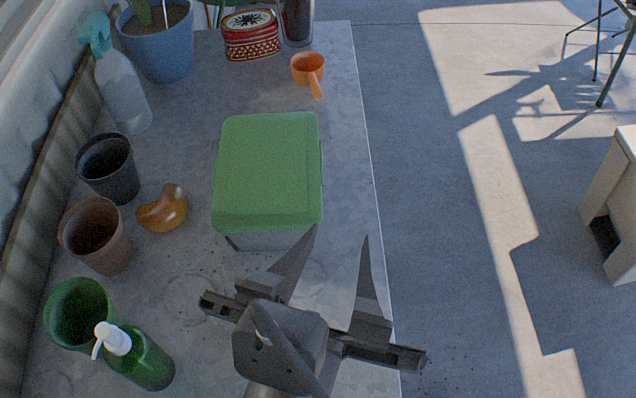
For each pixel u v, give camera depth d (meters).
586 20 2.632
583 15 2.671
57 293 0.532
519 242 1.633
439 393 1.291
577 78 2.249
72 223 0.618
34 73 0.669
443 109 2.103
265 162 0.651
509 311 1.458
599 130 1.999
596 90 2.187
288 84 0.906
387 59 2.351
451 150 1.939
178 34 0.830
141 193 0.739
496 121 2.047
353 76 0.917
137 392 0.524
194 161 0.782
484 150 1.934
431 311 1.477
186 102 0.881
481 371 1.328
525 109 2.096
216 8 1.595
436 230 1.685
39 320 0.583
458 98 2.150
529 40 2.468
